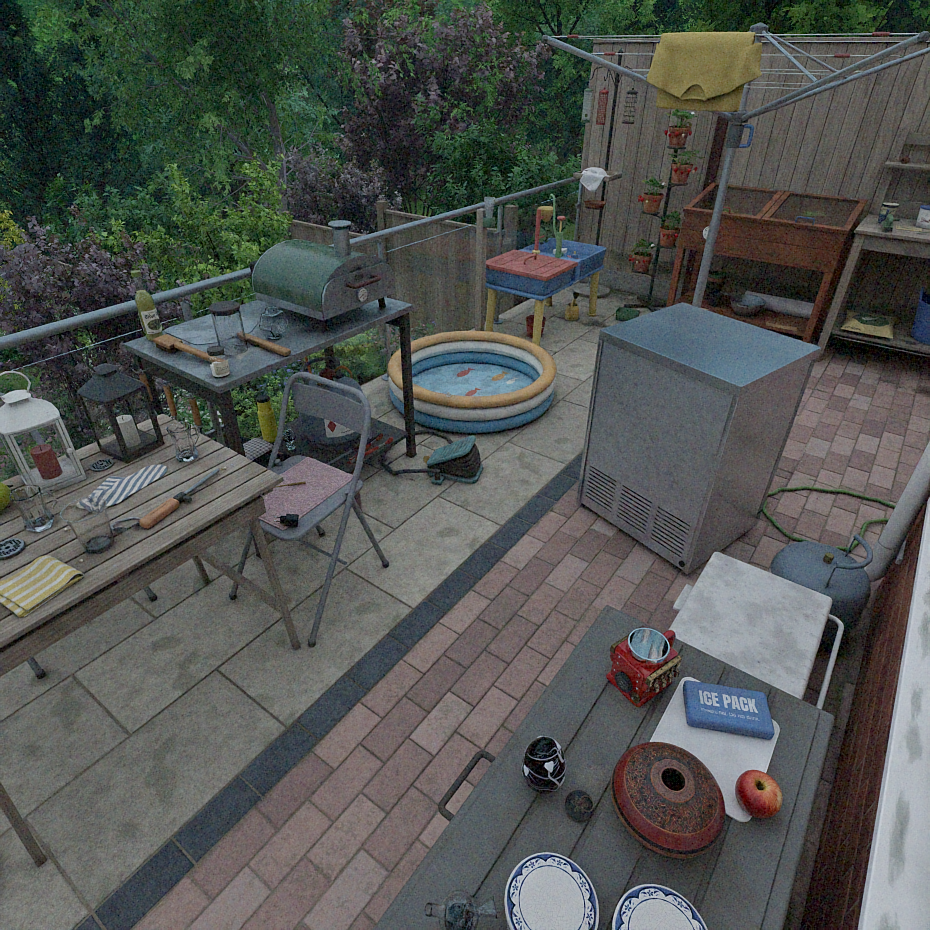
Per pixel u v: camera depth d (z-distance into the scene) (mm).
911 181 3848
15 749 1800
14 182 15066
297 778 1734
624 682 1302
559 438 3278
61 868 1542
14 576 1379
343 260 2347
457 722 1882
